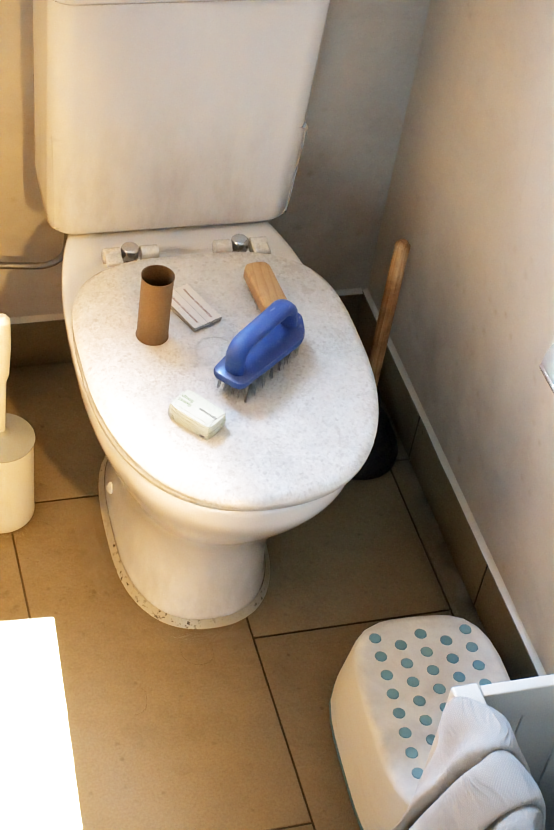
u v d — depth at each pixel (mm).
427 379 2548
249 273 2173
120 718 2222
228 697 2268
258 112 2225
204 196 2307
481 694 1678
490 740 1610
